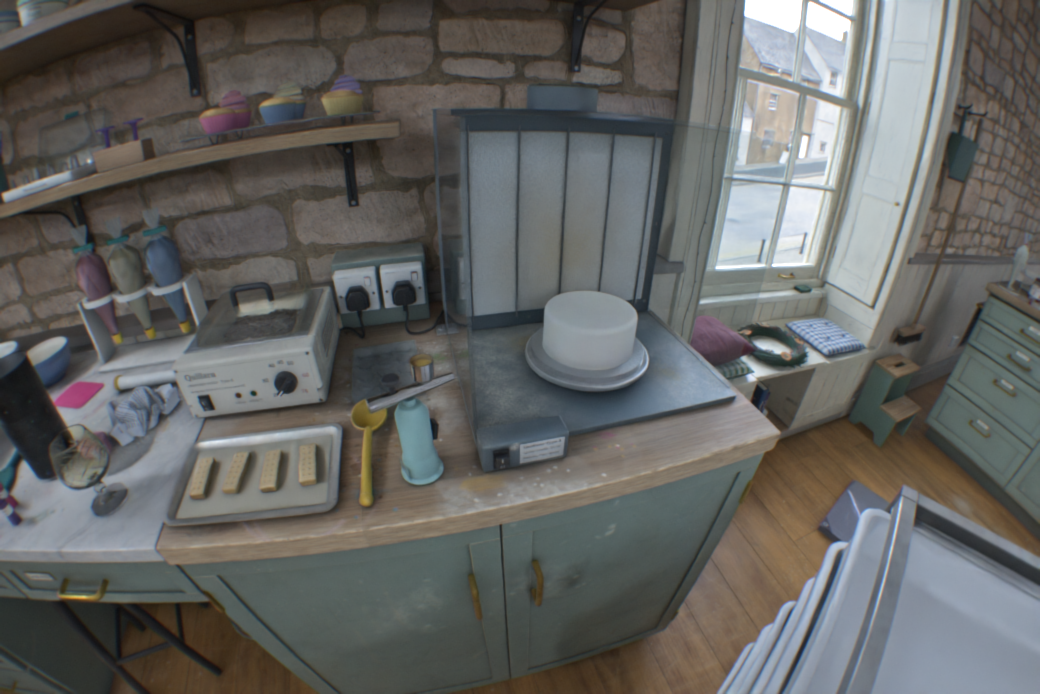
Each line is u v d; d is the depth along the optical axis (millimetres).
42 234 645
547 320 703
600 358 682
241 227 851
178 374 548
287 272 946
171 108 656
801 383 1785
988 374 1473
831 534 1404
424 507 511
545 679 1029
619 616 910
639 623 989
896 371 1756
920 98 1246
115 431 513
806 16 1305
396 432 625
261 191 827
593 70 907
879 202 1585
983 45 1140
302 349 603
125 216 726
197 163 557
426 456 528
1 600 478
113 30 460
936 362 2278
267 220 864
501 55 838
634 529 688
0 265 616
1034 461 1228
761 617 1168
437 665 799
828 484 1655
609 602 839
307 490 511
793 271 1930
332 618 594
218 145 561
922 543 494
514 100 899
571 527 625
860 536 514
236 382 590
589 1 751
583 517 609
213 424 601
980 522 1357
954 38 1009
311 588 537
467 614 692
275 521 465
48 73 488
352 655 683
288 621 570
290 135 594
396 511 502
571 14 826
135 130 521
